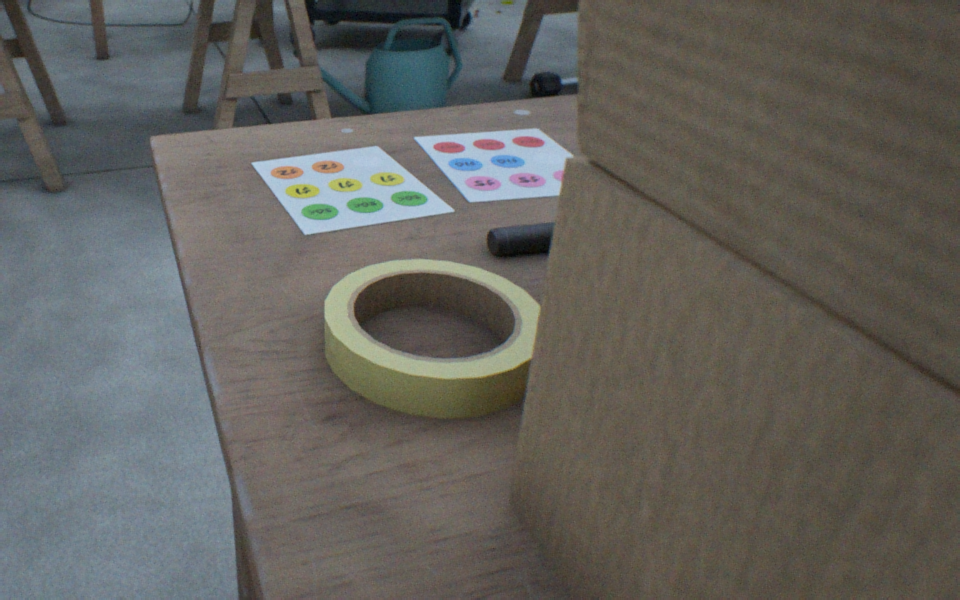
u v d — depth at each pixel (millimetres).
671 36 184
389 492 309
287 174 594
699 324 188
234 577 1060
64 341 1572
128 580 1061
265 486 314
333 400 360
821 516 158
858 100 140
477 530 291
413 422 345
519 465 290
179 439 1305
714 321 183
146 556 1096
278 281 456
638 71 197
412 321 415
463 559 280
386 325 412
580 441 246
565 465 257
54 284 1774
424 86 2550
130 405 1388
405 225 514
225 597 1032
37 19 4381
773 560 172
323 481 315
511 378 343
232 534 1125
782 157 158
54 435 1325
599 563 244
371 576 275
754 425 174
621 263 215
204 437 1307
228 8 4458
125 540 1122
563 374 251
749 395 174
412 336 403
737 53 165
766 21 157
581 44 229
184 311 1655
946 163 127
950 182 127
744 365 175
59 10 4587
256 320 421
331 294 400
